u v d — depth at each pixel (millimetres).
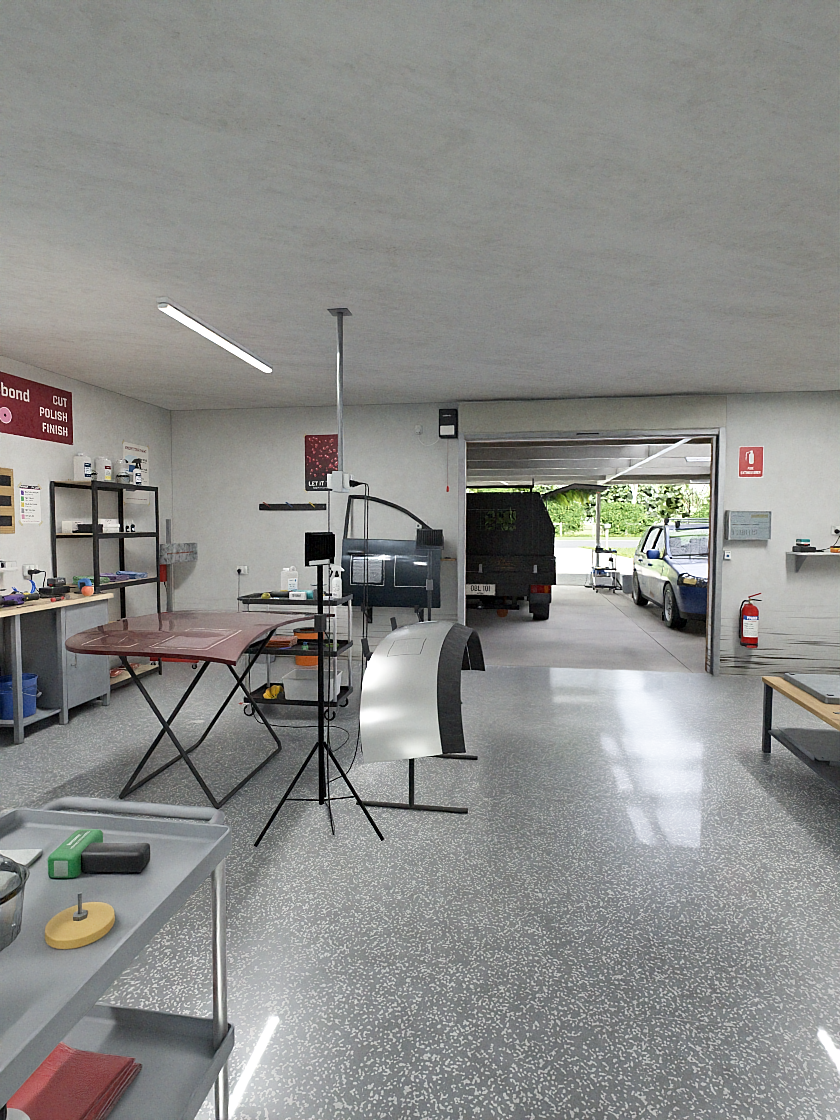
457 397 6181
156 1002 1901
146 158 2151
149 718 4679
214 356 4688
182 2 1508
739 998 1921
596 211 2509
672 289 3338
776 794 3378
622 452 8745
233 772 3664
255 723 4566
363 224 2621
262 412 6734
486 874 2600
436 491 6472
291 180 2287
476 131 2000
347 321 3874
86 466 5217
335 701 4581
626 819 3088
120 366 4990
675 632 8471
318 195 2391
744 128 1983
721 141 2050
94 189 2351
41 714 4377
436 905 2388
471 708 4949
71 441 5386
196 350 4527
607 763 3813
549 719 4673
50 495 5155
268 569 6815
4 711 4244
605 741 4200
